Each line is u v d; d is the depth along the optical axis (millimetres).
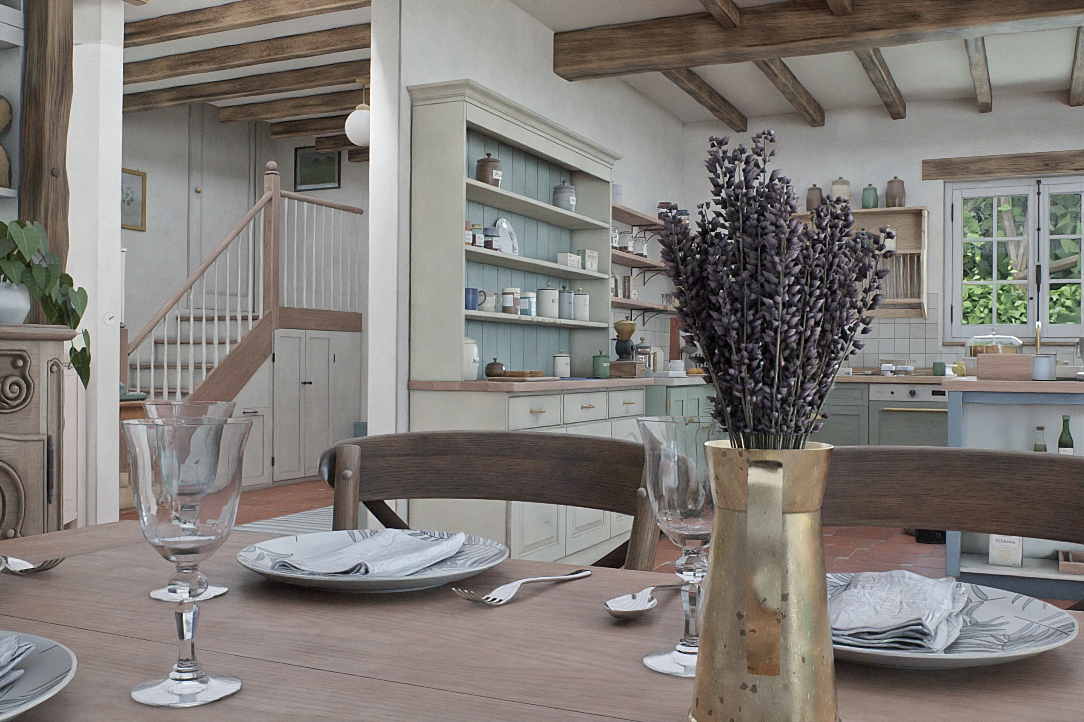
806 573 555
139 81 6341
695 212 7836
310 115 7729
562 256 5380
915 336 7162
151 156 8186
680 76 6218
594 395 5067
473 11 4902
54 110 2423
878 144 7273
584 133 6125
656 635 823
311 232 9338
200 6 5327
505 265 5043
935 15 4879
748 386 553
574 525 4812
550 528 4565
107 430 5150
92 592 952
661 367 6703
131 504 5539
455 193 4313
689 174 7855
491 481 1415
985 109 6893
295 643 790
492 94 4438
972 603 879
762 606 518
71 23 2462
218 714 629
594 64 5617
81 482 5072
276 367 8059
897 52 6025
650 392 5774
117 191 5191
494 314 4572
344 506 1388
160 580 1008
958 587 906
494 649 780
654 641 805
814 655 553
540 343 5538
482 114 4442
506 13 5208
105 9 5102
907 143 7191
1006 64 6225
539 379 4470
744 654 551
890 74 6400
